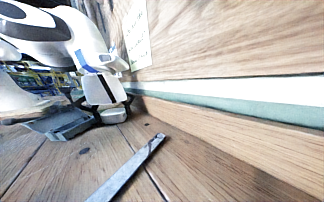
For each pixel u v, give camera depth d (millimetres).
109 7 297
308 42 67
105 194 75
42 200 82
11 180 100
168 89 234
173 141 160
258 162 104
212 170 106
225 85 133
